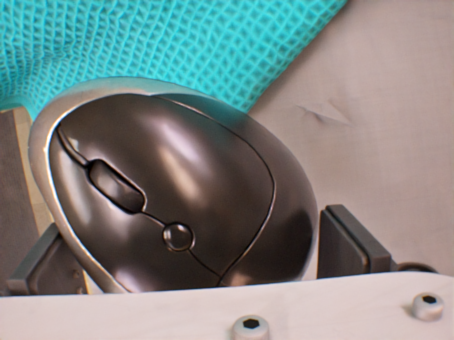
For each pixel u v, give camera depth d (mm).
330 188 224
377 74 206
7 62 211
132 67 220
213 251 98
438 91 199
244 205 103
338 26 207
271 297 59
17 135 1377
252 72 196
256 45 190
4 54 203
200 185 98
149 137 98
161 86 109
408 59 200
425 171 208
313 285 61
